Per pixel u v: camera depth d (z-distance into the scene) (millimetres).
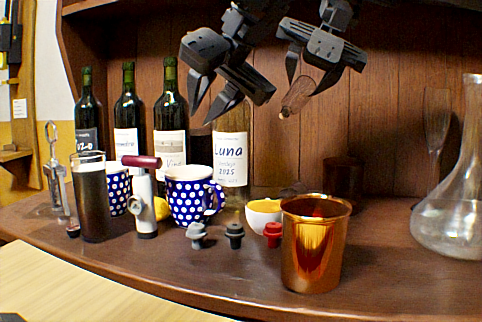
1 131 1191
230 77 468
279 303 382
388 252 494
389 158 742
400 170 739
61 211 626
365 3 687
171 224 612
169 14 827
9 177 1226
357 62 523
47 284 358
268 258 493
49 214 626
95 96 884
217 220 635
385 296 381
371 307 362
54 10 983
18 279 355
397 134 727
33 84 1061
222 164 653
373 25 693
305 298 391
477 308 325
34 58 1050
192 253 505
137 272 441
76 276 386
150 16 844
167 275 439
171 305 348
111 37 893
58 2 708
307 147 794
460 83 658
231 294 401
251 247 528
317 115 773
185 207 570
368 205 703
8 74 1116
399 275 426
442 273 416
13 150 1064
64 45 743
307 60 452
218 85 827
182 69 847
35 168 1114
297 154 804
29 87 1050
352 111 747
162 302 353
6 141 1188
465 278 394
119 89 916
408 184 740
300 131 793
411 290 387
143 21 853
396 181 747
